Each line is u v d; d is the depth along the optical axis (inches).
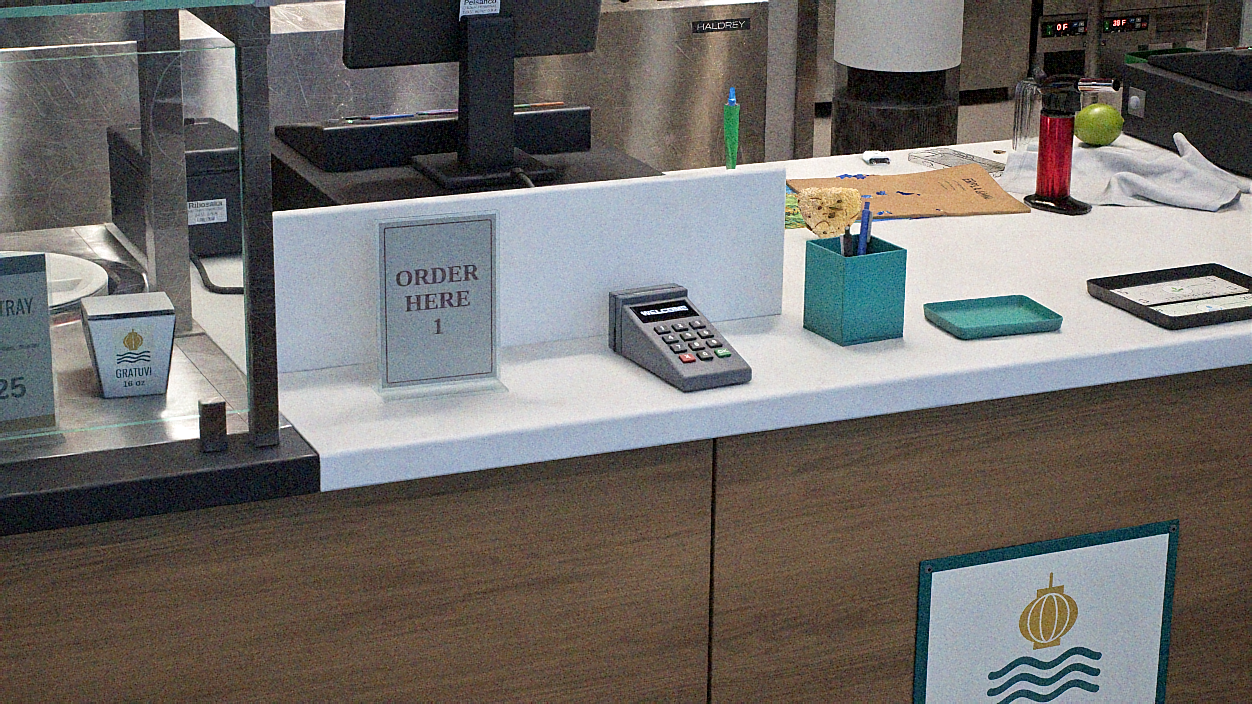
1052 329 110.27
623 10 183.01
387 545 98.04
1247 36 235.18
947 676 110.71
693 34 185.79
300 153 123.25
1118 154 135.61
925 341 108.84
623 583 102.86
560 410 99.60
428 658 100.20
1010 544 110.27
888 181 135.61
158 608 94.92
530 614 101.51
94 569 93.45
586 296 108.25
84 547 93.05
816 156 291.91
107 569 93.66
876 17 183.56
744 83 188.63
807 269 109.55
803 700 108.17
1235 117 138.13
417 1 116.11
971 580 109.74
